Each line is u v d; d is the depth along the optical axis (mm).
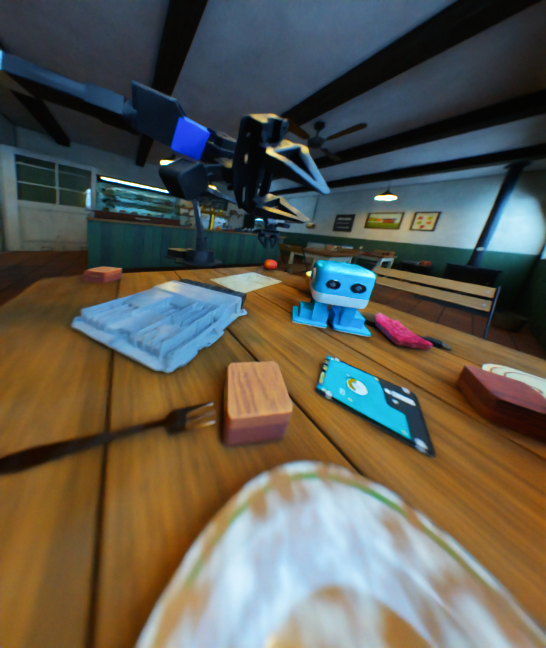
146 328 232
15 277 1763
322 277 308
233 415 132
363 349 281
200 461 126
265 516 98
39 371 182
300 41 1162
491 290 628
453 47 1101
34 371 181
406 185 3591
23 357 197
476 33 925
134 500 106
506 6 814
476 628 75
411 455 144
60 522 95
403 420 167
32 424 137
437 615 78
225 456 131
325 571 86
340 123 1930
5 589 77
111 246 2073
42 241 2892
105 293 380
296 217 225
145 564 86
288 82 1484
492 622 76
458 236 3012
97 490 108
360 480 116
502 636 74
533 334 1738
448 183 3125
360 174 3302
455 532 107
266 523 96
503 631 74
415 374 238
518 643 72
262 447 138
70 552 87
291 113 1778
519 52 1089
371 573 87
